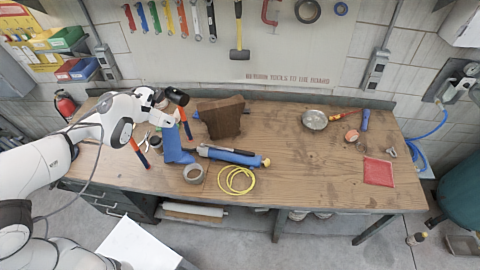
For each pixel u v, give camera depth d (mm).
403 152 1115
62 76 1185
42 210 1846
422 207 907
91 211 1852
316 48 1094
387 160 1088
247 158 1063
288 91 1354
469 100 1176
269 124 1275
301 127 1254
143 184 1050
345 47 1062
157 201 1693
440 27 890
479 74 1028
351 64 1146
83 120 646
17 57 1312
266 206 993
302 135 1216
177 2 976
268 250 1640
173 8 1002
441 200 1479
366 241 1625
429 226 1637
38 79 1462
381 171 1041
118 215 1530
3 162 372
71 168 1116
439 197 1509
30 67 1361
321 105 1366
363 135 1202
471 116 1268
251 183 1043
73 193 1970
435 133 1439
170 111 1375
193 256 1621
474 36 783
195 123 1300
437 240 1564
